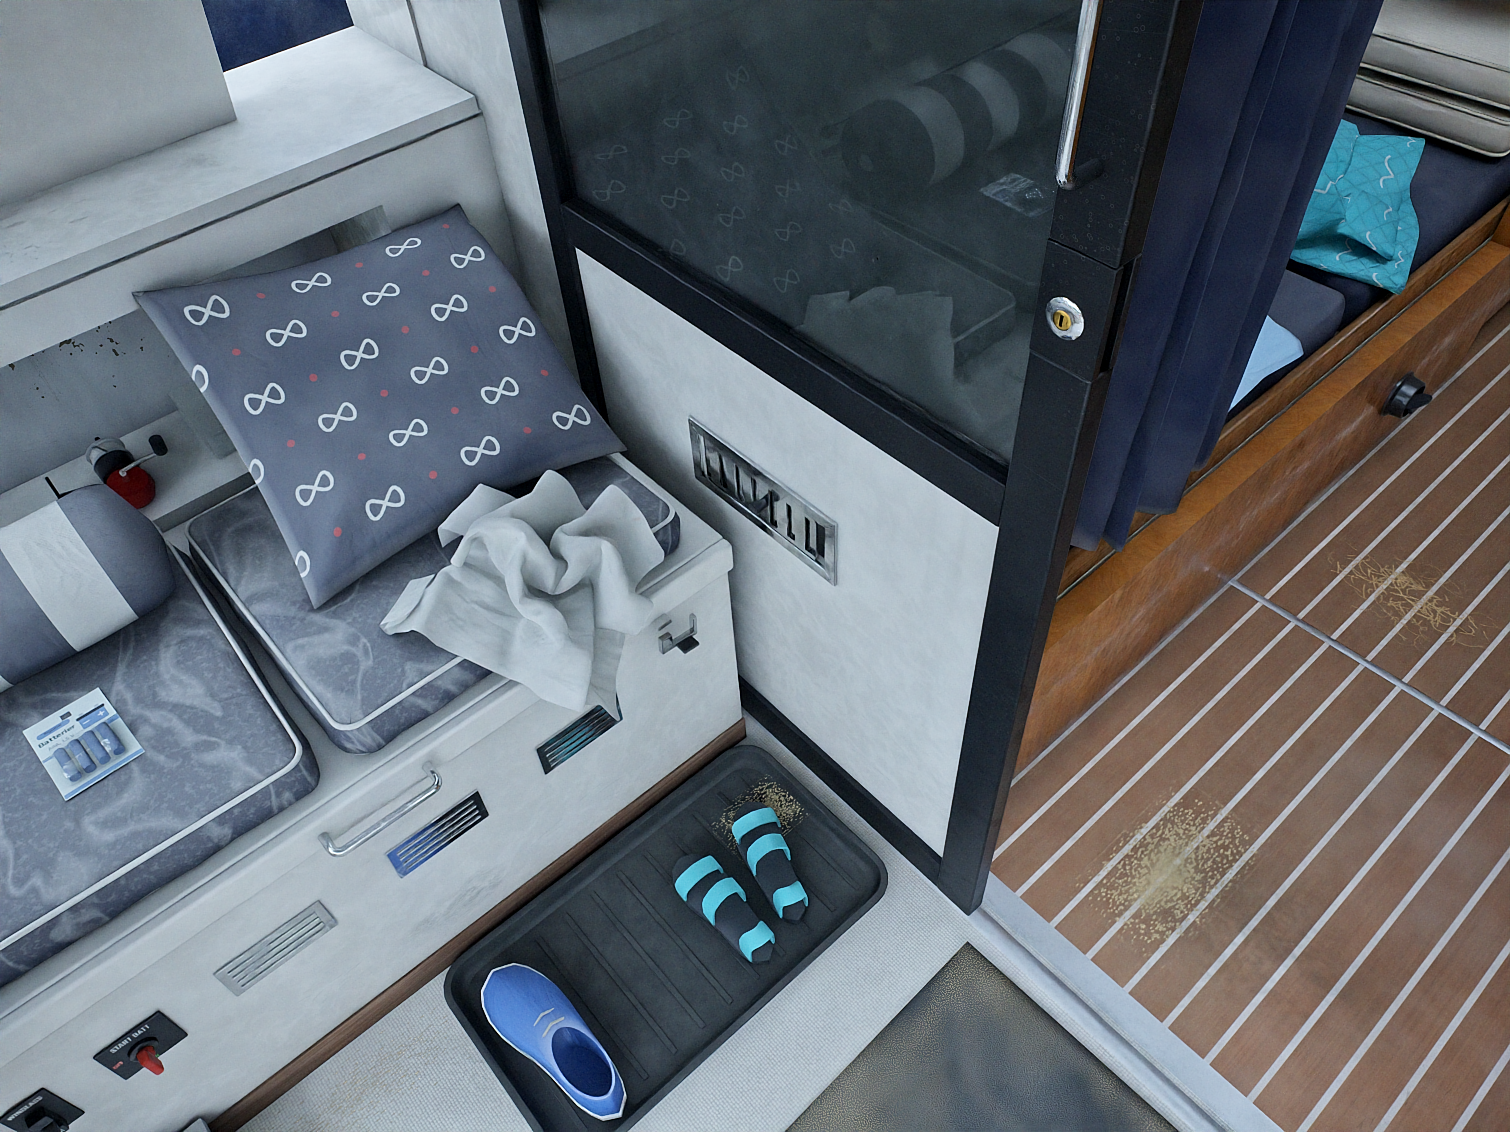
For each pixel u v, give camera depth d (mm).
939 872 1413
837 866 1475
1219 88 806
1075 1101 1263
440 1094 1313
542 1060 1262
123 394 1475
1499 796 1495
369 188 1300
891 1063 1302
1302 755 1555
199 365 1185
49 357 1392
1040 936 1401
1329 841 1465
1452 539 1810
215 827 1029
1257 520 1680
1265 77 804
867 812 1490
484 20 1218
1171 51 592
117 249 1151
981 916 1418
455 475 1201
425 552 1222
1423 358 1831
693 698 1468
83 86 1191
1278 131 883
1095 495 1126
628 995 1374
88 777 1040
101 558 1098
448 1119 1294
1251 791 1522
